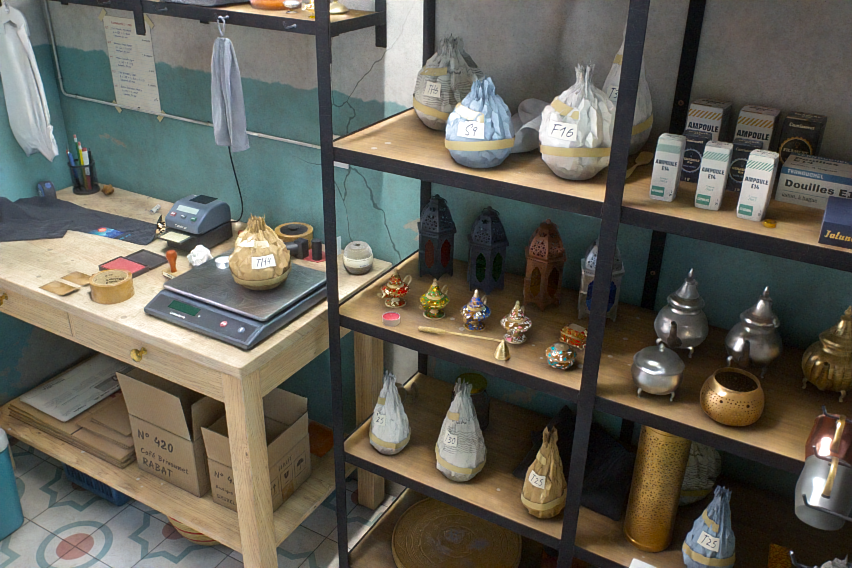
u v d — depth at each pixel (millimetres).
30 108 2247
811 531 1704
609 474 1776
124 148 2490
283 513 2108
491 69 1761
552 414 2051
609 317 1723
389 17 1839
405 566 2041
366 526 2372
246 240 1792
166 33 2210
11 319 2599
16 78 2222
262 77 2099
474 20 1736
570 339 1633
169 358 1826
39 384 2757
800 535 1693
